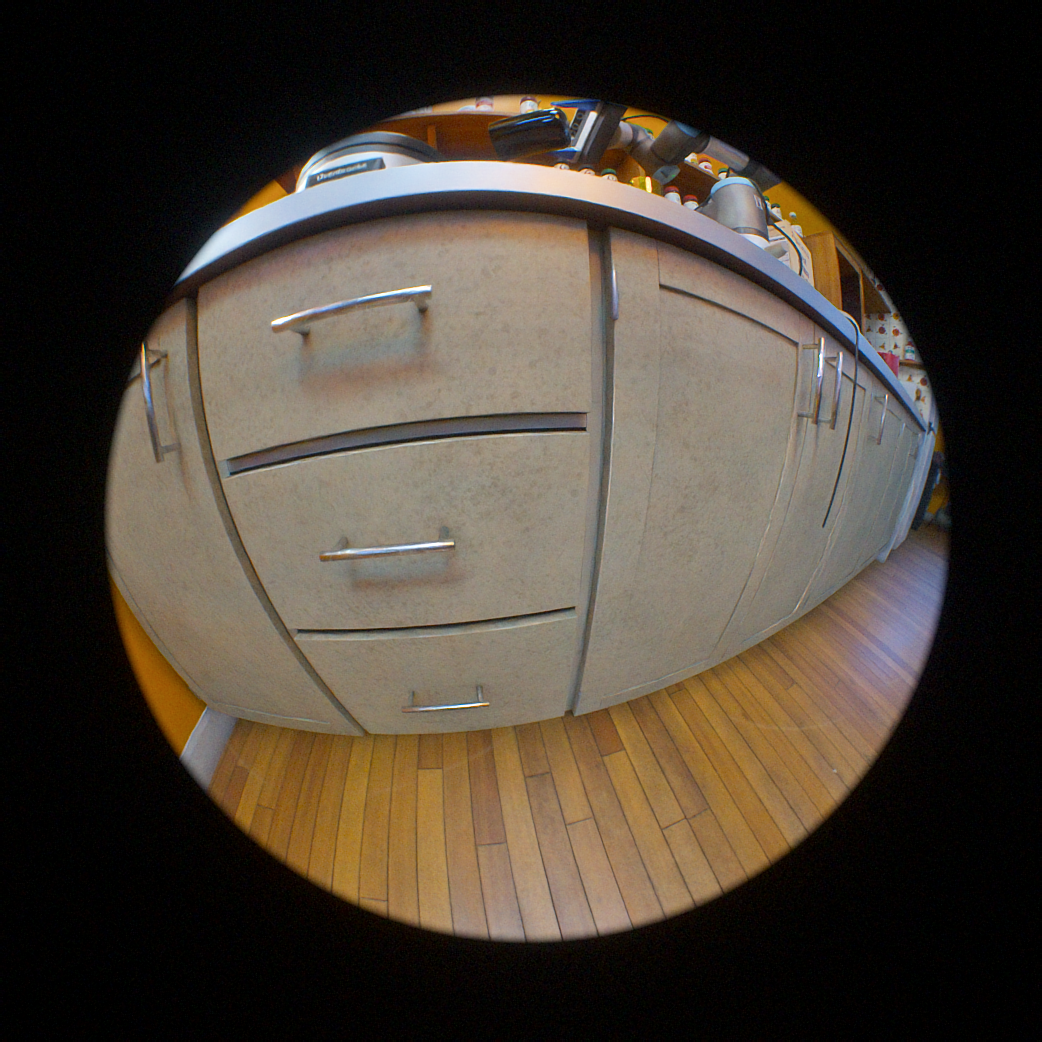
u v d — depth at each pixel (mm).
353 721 393
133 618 193
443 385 210
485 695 388
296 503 219
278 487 208
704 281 199
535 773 437
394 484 235
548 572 307
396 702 365
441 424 241
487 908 176
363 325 173
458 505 255
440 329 189
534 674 384
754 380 262
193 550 204
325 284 147
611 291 195
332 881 157
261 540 223
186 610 229
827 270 433
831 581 610
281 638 277
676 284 199
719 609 436
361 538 248
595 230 182
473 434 742
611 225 170
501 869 248
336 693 338
